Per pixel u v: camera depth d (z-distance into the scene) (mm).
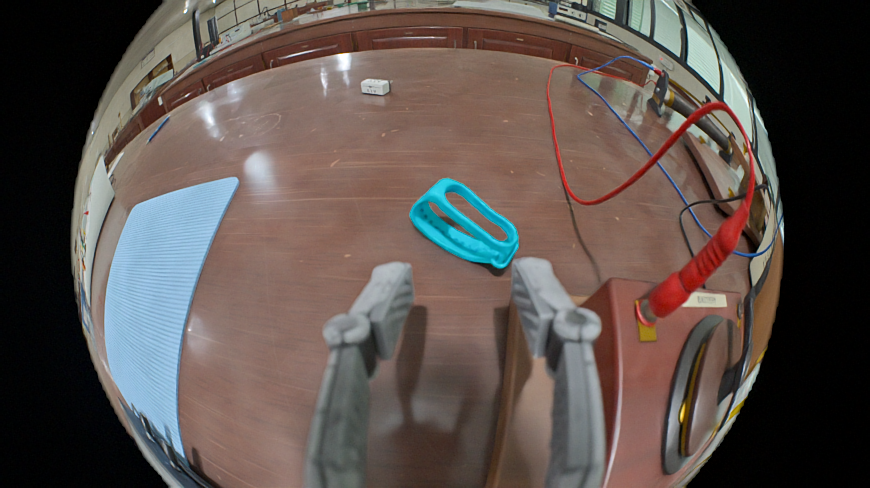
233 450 94
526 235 185
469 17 1123
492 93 324
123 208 234
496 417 117
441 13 1113
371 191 212
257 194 217
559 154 238
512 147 247
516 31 1160
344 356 54
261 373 128
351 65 417
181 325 137
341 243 183
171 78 1602
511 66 405
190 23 3815
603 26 1283
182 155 286
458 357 137
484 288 162
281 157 248
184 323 139
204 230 190
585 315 56
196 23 3453
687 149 288
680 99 301
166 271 164
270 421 111
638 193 213
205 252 176
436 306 155
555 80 377
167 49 3407
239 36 1416
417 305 156
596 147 255
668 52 1260
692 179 238
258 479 86
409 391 127
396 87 337
